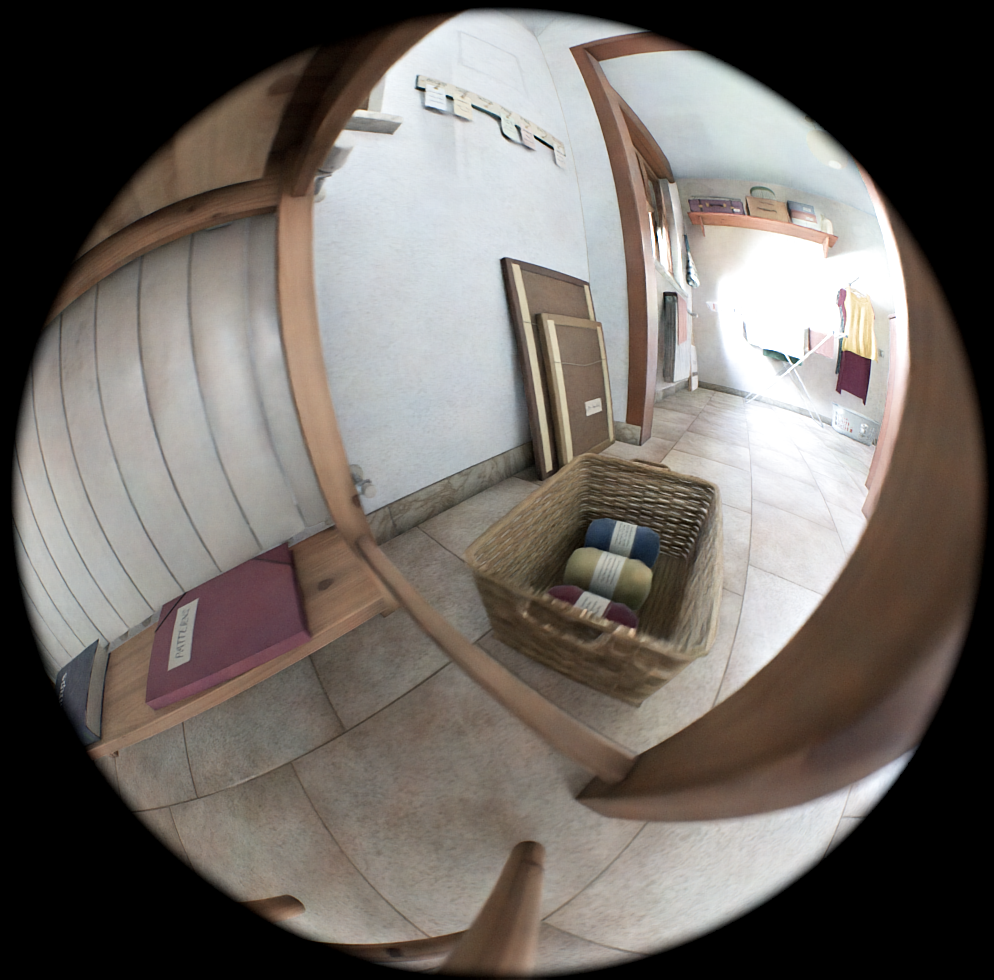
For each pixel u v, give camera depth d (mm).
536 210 555
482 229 486
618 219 616
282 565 247
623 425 1004
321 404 260
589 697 279
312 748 203
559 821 146
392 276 411
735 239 1399
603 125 346
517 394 759
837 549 357
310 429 259
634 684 229
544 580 459
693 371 2281
